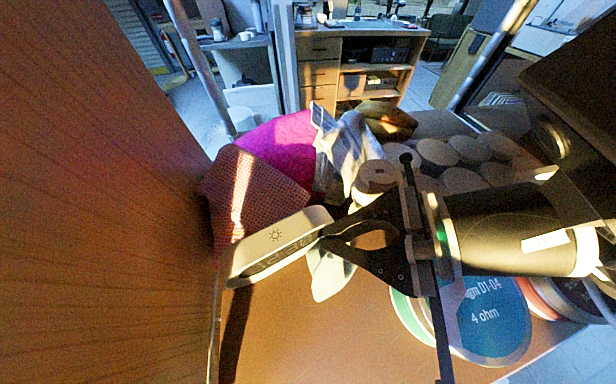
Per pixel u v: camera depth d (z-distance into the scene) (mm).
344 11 3196
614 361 741
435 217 105
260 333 184
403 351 175
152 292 153
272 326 189
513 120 483
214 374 212
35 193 85
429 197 107
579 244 60
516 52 1426
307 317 195
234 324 189
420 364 168
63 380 79
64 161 102
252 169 252
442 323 85
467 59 1815
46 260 85
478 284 154
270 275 222
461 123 461
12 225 74
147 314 143
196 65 279
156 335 146
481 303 145
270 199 243
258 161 258
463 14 3617
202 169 296
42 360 73
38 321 76
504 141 337
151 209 173
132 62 172
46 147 93
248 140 303
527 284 186
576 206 58
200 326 210
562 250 63
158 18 2645
